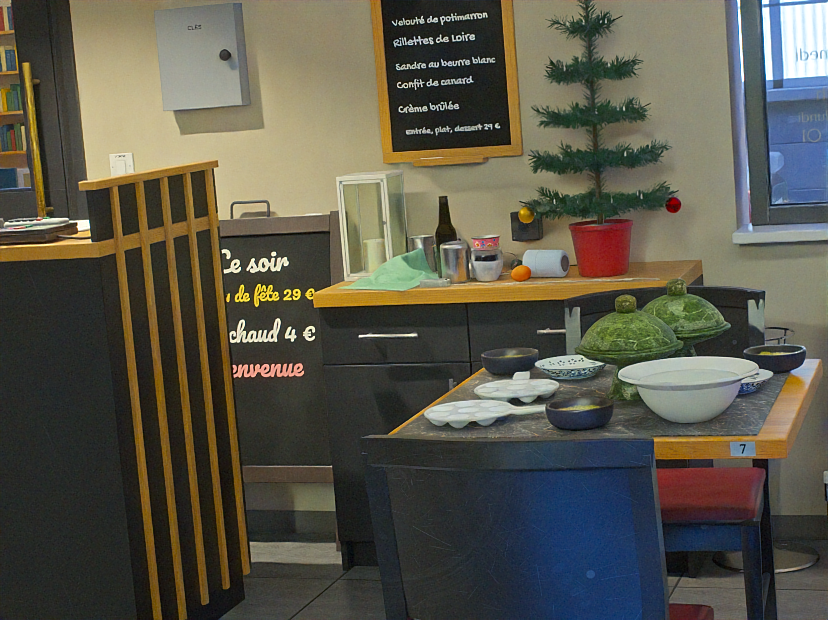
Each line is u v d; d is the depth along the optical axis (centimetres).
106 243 395.8
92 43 526.5
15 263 399.9
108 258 396.5
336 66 502.1
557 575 248.8
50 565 409.7
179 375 428.2
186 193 433.9
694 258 476.9
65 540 407.3
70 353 398.9
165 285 423.0
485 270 462.9
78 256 394.2
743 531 345.2
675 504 350.8
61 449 403.7
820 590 434.0
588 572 248.2
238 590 461.4
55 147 536.0
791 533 479.3
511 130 486.0
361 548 486.7
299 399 507.5
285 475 507.6
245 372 513.4
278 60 507.6
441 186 497.4
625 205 438.9
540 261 460.2
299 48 504.9
